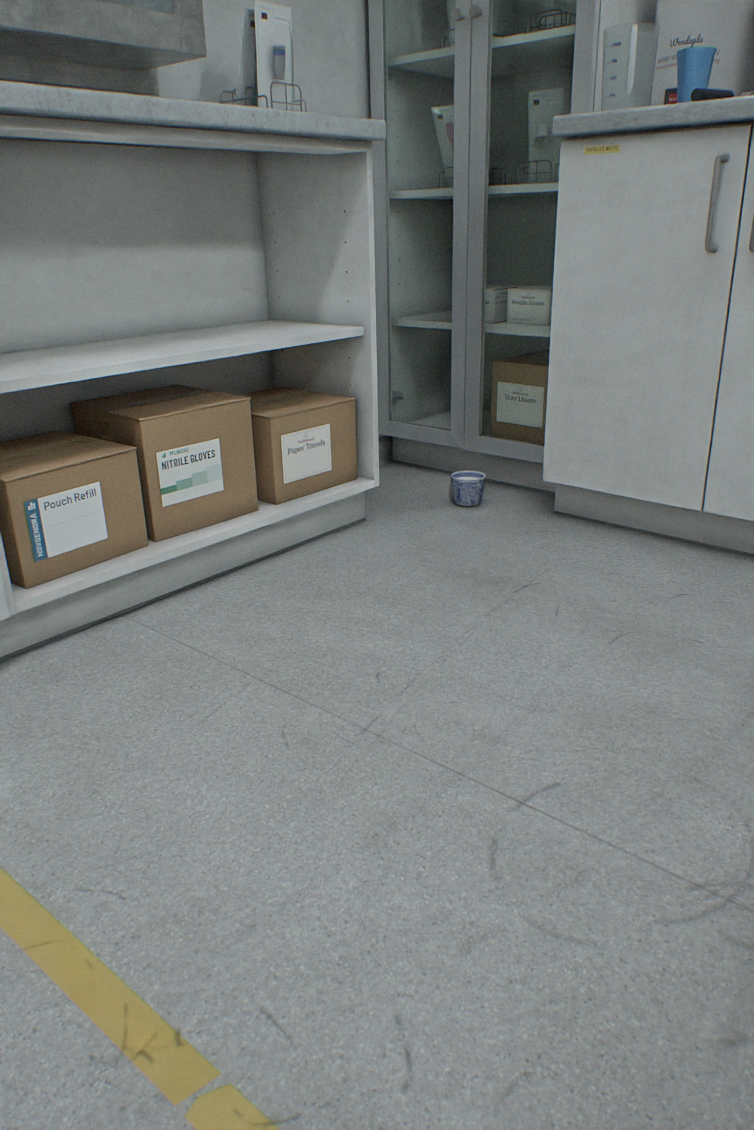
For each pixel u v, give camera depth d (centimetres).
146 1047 78.6
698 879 97.0
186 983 85.2
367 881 97.9
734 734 123.9
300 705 133.9
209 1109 73.0
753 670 141.1
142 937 90.9
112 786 115.6
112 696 137.8
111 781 116.6
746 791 111.6
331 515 206.6
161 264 189.0
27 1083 75.6
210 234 196.8
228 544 183.7
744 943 88.4
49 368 147.2
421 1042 78.5
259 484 192.7
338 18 213.4
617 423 191.8
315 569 186.4
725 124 161.2
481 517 216.5
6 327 166.6
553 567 184.5
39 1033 80.3
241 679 142.0
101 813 110.3
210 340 178.3
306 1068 76.4
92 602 161.3
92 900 96.0
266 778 116.5
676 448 184.5
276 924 92.1
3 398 169.4
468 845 103.1
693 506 185.9
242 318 209.4
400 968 86.4
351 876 98.7
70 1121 72.3
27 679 143.6
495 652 148.9
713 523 191.3
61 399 178.7
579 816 107.7
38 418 175.9
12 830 107.5
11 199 161.6
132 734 127.3
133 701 136.2
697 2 179.9
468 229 217.7
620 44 172.6
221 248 200.0
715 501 182.3
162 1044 78.9
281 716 131.1
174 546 167.9
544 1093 73.7
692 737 123.4
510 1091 73.9
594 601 167.8
